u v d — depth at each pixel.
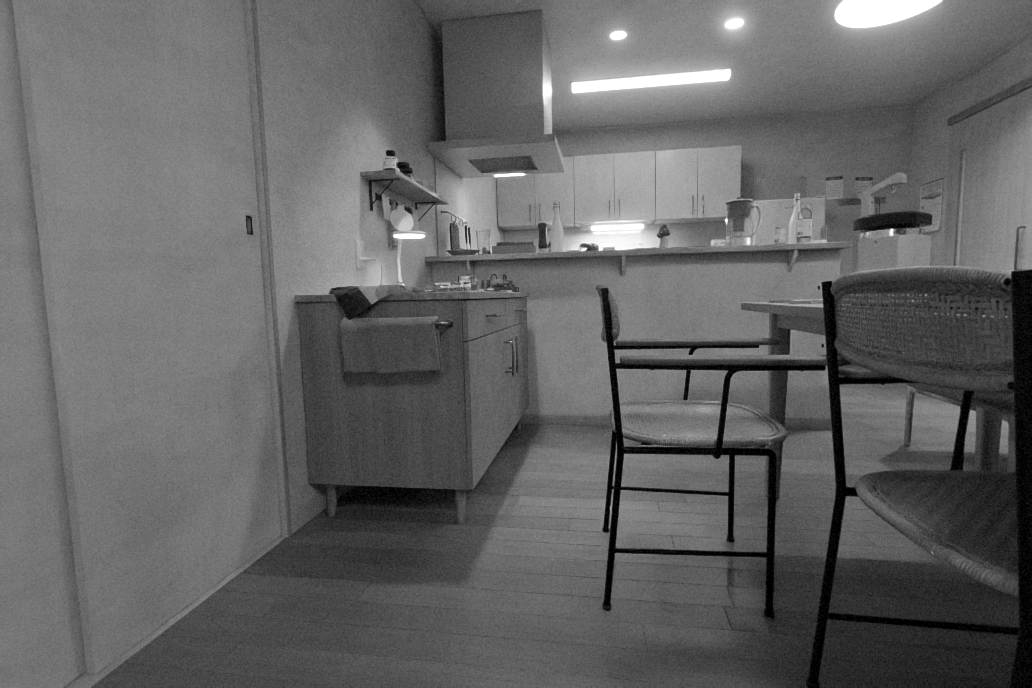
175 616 1.236
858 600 1.247
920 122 4.489
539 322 2.963
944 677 0.995
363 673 1.039
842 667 1.027
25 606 0.945
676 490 1.576
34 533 0.961
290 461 1.664
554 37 3.247
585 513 1.777
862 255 1.134
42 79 0.952
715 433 1.212
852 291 0.805
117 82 1.099
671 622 1.179
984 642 1.090
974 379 0.569
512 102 2.999
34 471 0.962
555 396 2.991
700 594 1.286
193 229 1.301
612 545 1.214
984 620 1.162
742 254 2.754
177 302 1.251
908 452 2.360
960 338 0.587
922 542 0.676
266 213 1.547
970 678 0.991
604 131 5.013
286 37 1.658
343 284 2.012
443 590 1.328
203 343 1.331
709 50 3.467
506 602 1.270
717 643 1.105
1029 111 3.287
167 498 1.218
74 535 1.018
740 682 0.994
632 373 2.908
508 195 4.900
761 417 1.345
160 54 1.207
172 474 1.233
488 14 2.966
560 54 3.478
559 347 2.959
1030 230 3.286
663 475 2.132
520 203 4.890
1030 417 0.507
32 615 0.957
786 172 4.794
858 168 4.697
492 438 1.961
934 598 1.249
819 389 2.760
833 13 1.599
